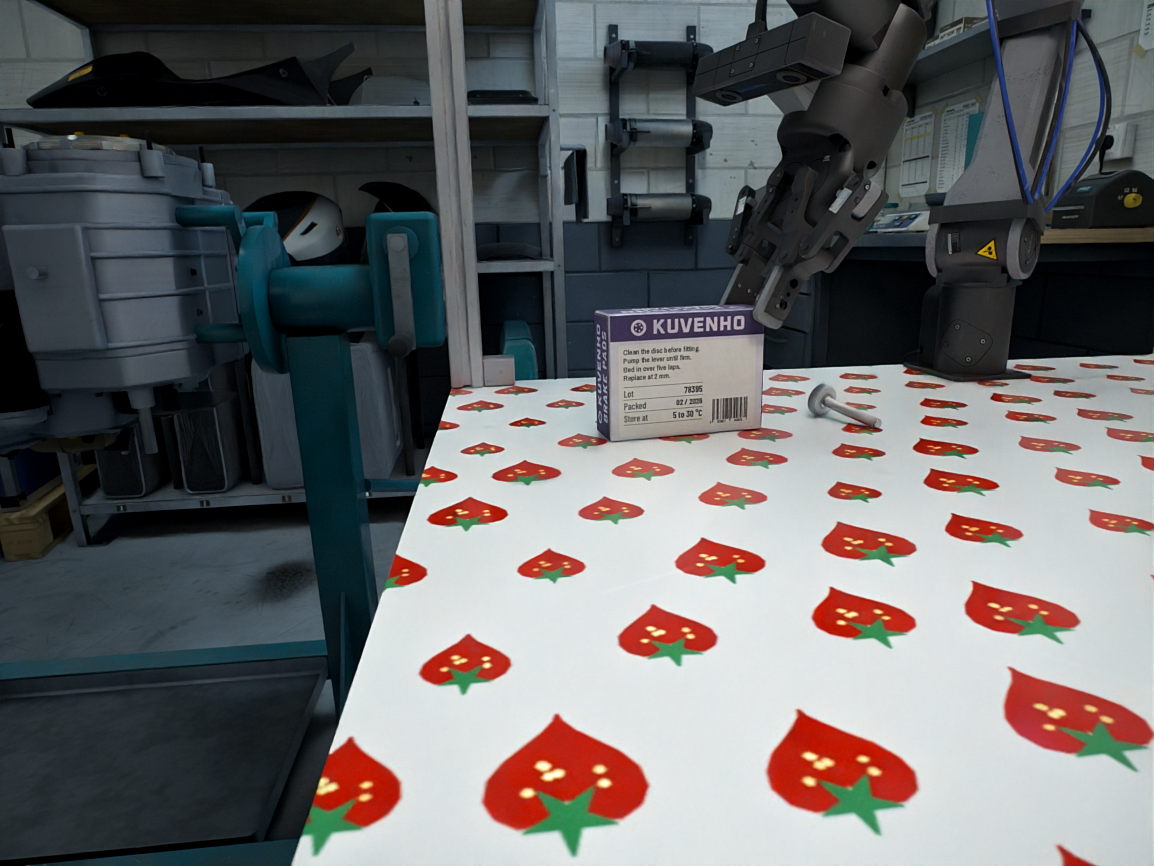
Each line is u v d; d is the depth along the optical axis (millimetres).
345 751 191
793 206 483
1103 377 678
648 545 321
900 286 2494
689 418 500
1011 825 161
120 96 2082
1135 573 281
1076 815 163
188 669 1331
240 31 2588
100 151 804
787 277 479
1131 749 184
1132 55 1813
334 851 159
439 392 3017
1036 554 300
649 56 2635
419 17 2545
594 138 2841
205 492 2375
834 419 540
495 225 2880
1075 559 295
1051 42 658
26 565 2204
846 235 459
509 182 2843
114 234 814
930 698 207
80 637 1775
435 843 161
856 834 160
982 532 325
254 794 1054
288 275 950
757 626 250
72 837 978
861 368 754
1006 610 256
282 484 2399
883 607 261
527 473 427
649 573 293
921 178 2757
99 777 1093
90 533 2455
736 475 414
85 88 2075
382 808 171
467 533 339
